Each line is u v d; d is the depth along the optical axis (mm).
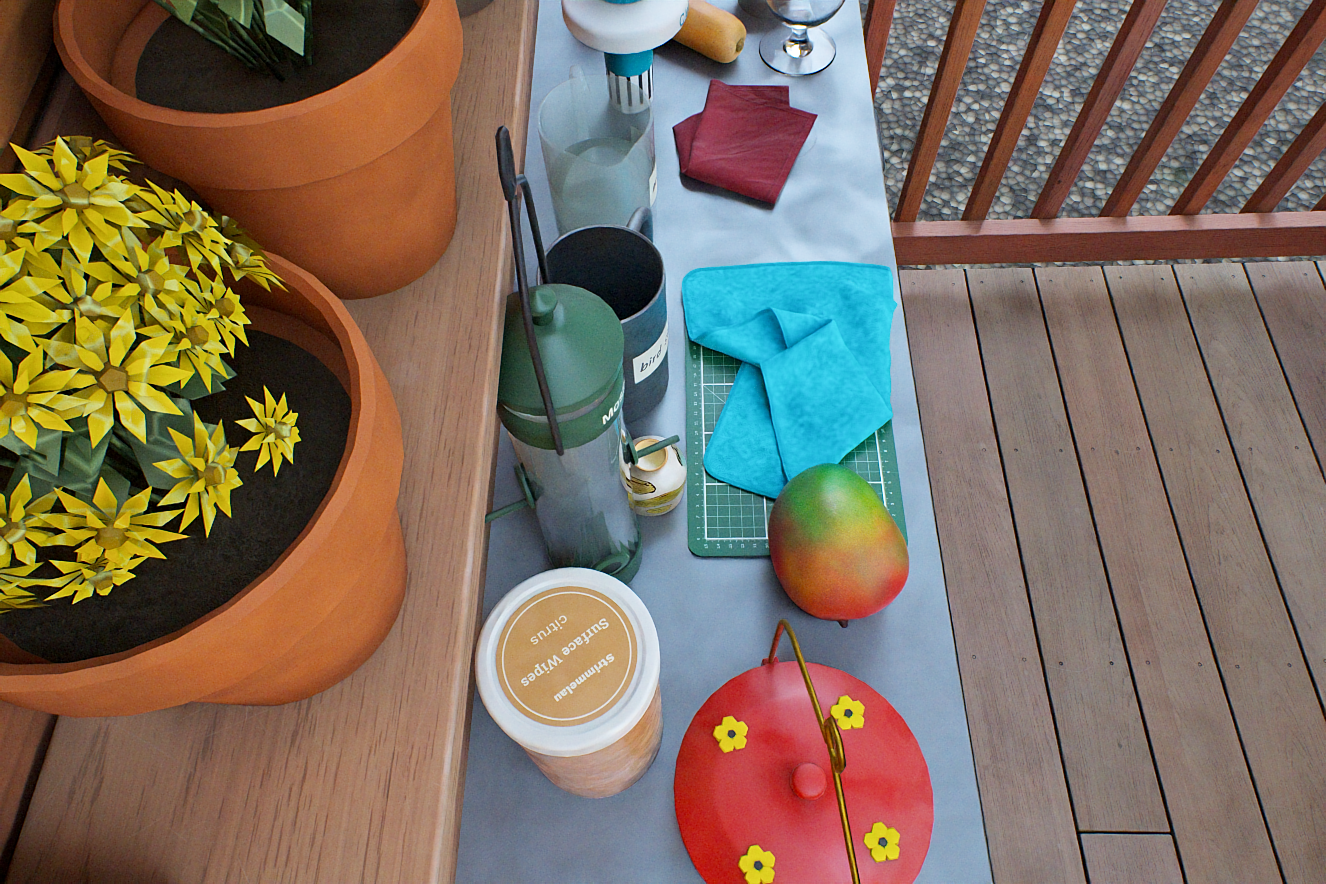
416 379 443
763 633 726
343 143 355
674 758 683
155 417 246
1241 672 1579
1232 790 1492
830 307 850
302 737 365
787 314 840
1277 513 1714
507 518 778
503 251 481
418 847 345
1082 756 1520
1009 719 1549
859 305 842
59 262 216
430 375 444
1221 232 1810
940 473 1767
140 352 210
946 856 649
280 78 389
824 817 605
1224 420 1810
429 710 368
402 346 452
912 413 817
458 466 420
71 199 199
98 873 344
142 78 393
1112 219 1820
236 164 350
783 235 917
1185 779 1501
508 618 531
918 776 629
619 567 707
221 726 368
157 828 351
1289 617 1631
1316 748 1521
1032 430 1807
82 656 276
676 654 720
